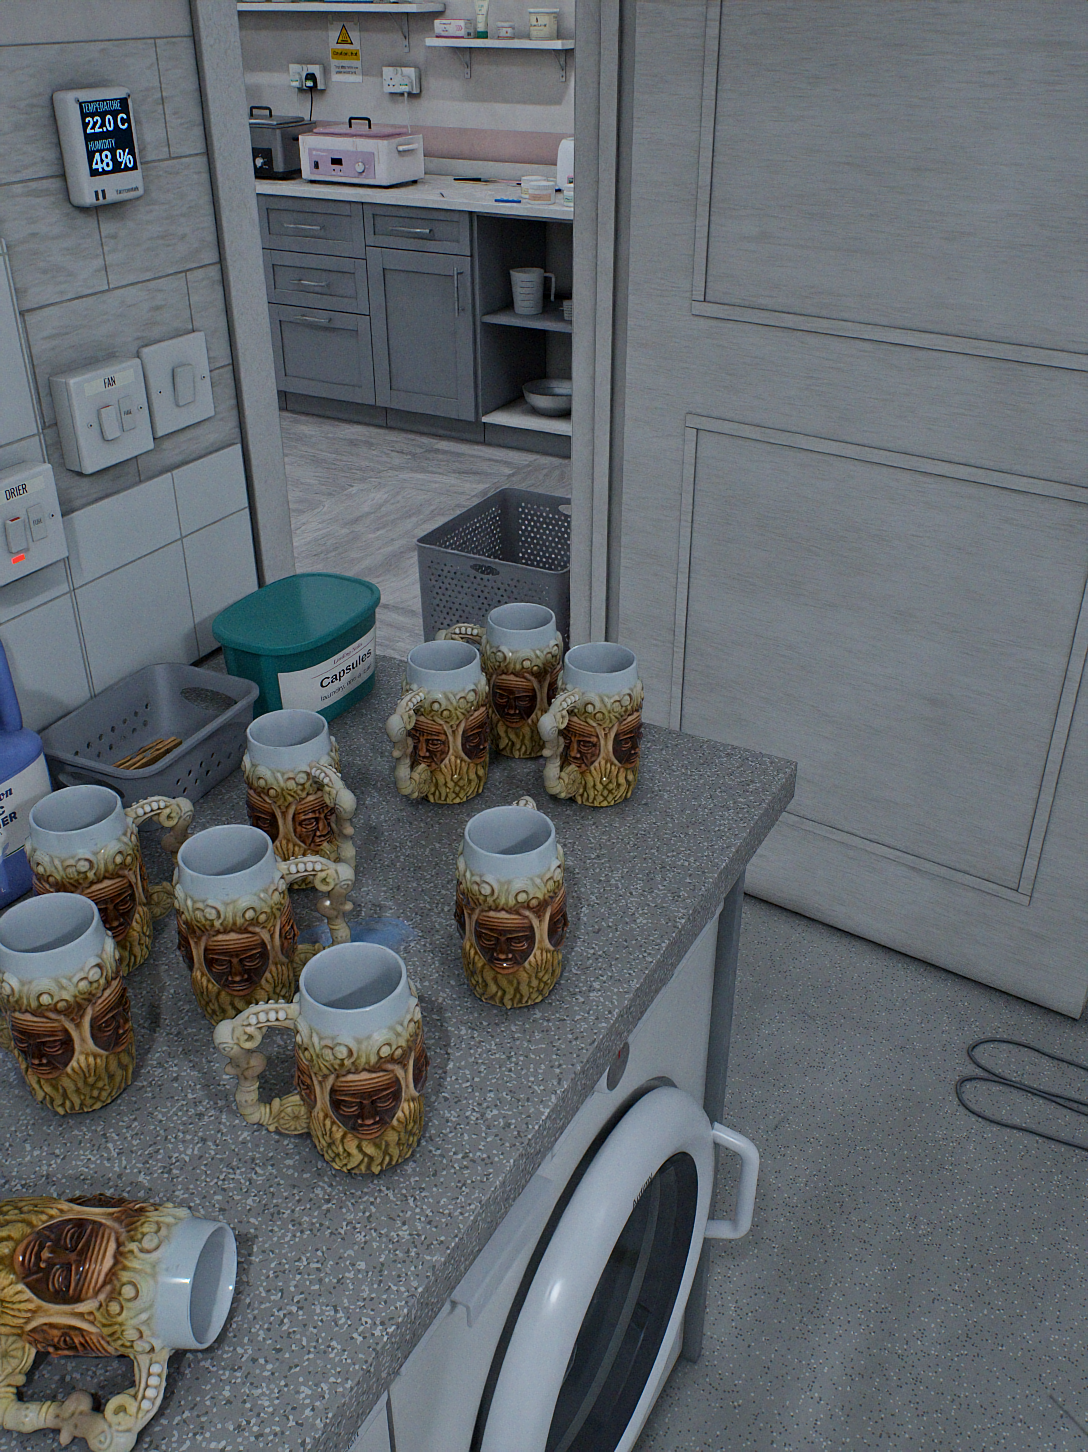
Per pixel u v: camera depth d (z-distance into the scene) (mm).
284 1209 771
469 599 2985
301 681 1227
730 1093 2073
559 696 1074
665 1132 1169
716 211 1976
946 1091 2076
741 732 2359
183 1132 822
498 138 4924
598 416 2286
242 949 855
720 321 2047
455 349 4782
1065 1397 1626
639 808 1143
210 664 1384
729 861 1082
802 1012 2236
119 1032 819
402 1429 899
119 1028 818
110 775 1071
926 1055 2146
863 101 1789
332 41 5072
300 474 4662
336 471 4690
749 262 1980
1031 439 1850
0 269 1058
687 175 1978
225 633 1219
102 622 1251
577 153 2104
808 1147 1977
